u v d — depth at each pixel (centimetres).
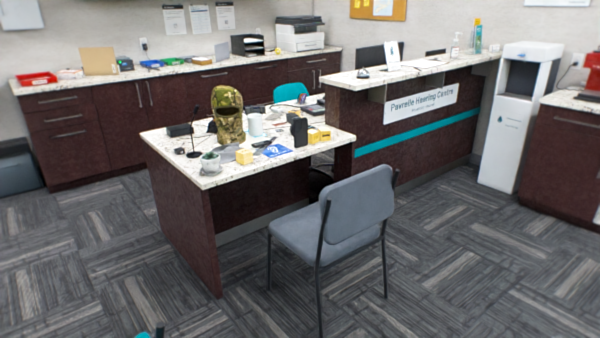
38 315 208.3
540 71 274.6
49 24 333.5
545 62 273.8
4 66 324.3
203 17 411.8
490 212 293.9
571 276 228.3
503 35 321.6
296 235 192.2
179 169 202.9
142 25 378.2
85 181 347.7
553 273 230.9
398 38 404.2
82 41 352.1
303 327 197.1
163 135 244.7
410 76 248.2
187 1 396.6
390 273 233.1
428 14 369.7
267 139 234.7
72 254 256.1
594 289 218.5
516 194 318.4
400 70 257.8
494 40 328.4
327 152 407.4
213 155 190.1
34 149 336.4
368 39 436.5
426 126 309.4
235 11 431.6
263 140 233.3
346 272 234.6
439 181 342.1
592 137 246.8
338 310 207.1
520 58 282.6
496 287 220.9
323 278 230.1
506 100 298.8
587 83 262.8
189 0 397.5
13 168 325.7
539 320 198.9
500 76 298.8
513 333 191.7
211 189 242.1
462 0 340.4
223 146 214.5
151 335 194.5
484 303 210.0
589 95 251.3
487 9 326.0
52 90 303.6
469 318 200.7
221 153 207.4
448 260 243.3
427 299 213.3
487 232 270.2
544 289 219.0
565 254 246.9
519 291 217.8
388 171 179.1
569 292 216.6
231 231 263.7
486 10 326.8
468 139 360.6
